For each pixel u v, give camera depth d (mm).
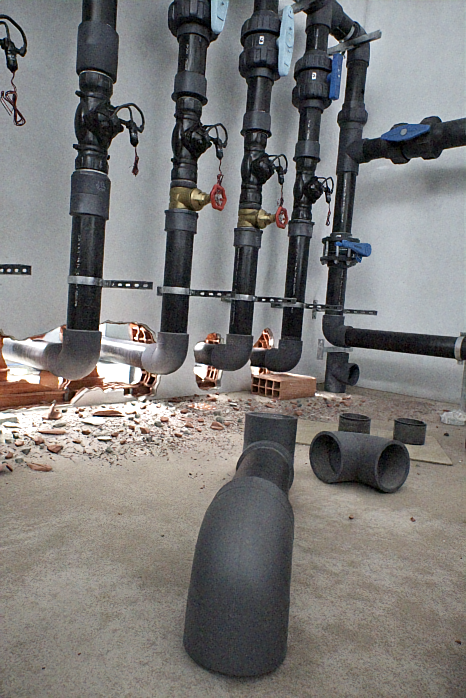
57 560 791
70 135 1800
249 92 2195
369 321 3147
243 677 571
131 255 2045
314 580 790
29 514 949
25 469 1192
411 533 998
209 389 2487
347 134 2770
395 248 3034
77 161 1620
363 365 3174
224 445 1536
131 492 1096
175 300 1931
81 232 1617
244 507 626
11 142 1652
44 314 1794
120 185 1974
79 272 1626
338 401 2543
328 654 621
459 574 849
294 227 2511
